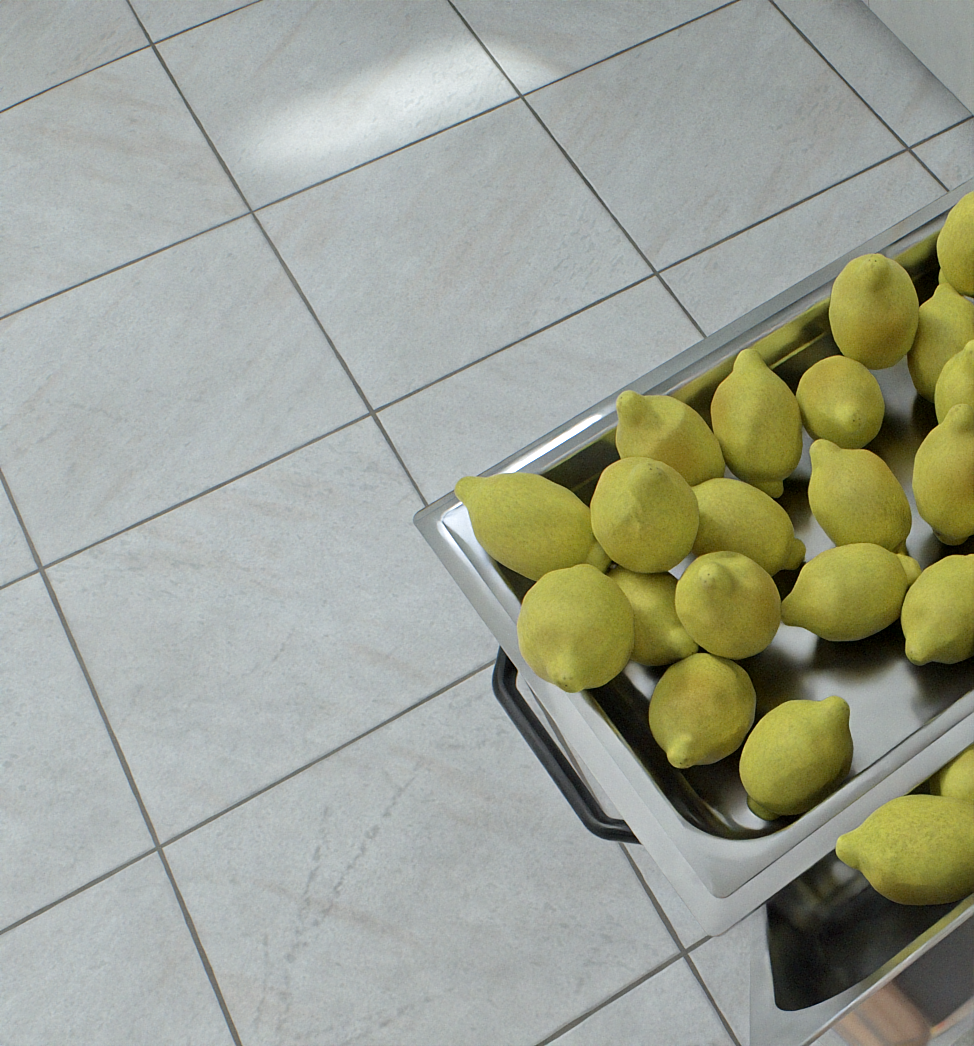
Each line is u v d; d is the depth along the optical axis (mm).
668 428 468
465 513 487
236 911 625
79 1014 605
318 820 646
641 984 604
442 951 614
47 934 623
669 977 605
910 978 259
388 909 624
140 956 616
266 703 677
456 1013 600
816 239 821
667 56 904
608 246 823
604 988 604
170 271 819
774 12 923
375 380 776
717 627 434
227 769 660
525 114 880
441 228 833
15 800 655
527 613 404
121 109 889
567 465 504
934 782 448
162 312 804
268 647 693
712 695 441
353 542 723
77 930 623
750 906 415
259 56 911
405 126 877
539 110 882
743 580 432
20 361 788
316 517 731
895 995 259
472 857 635
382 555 718
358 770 658
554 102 885
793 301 534
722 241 822
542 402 765
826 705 433
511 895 626
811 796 444
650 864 631
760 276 808
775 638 529
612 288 806
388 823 644
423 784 654
